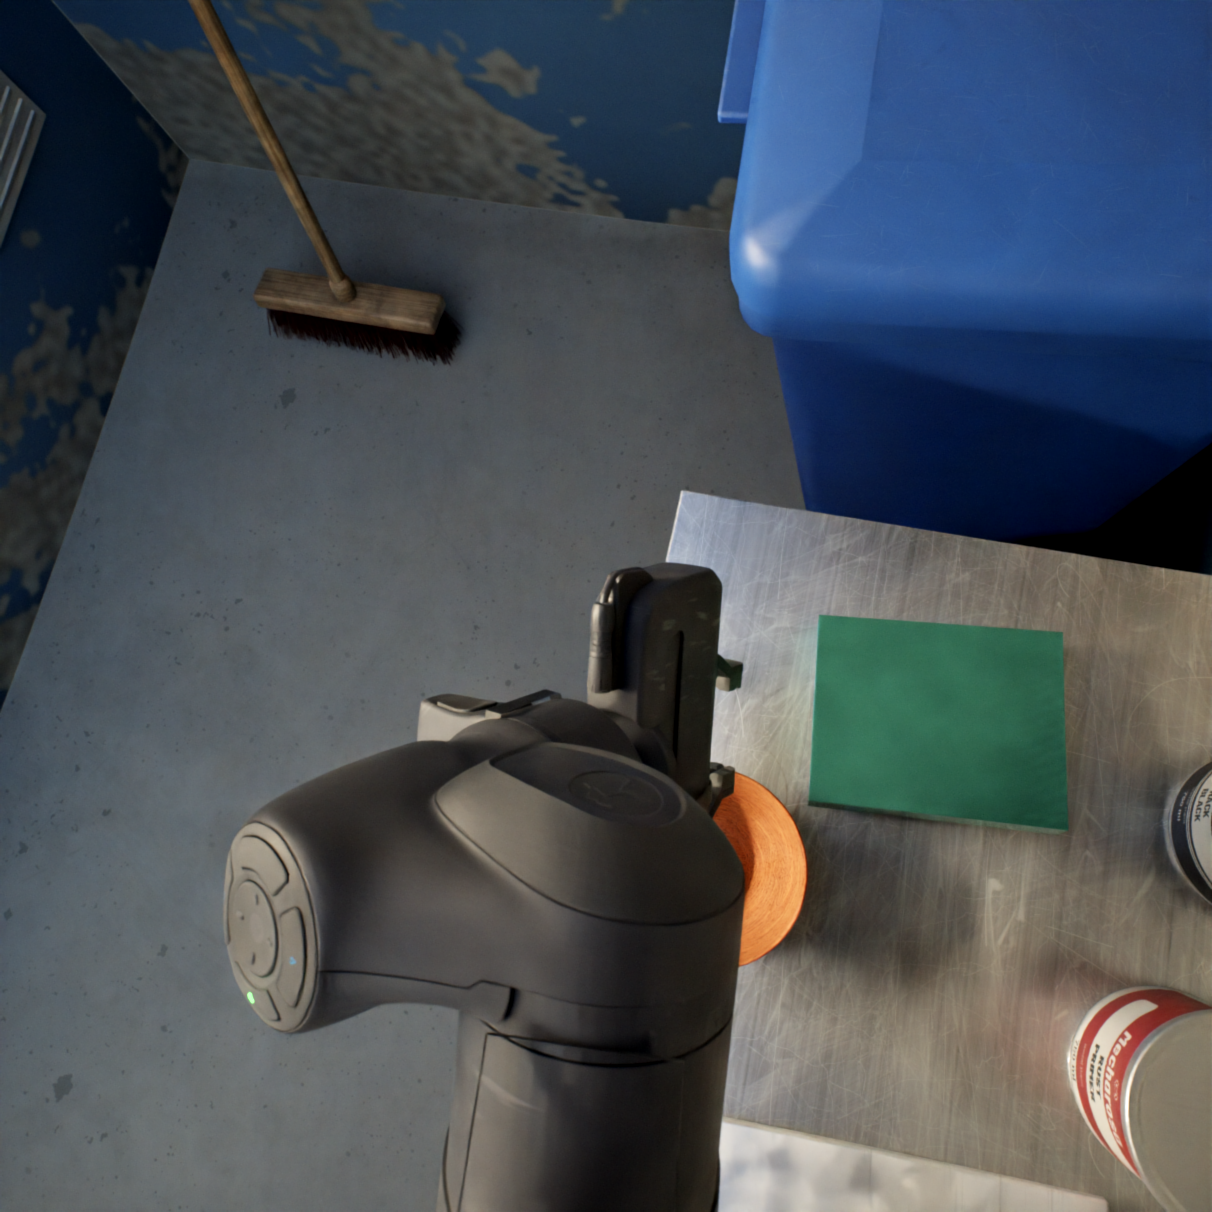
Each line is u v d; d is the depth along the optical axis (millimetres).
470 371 1783
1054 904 675
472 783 371
